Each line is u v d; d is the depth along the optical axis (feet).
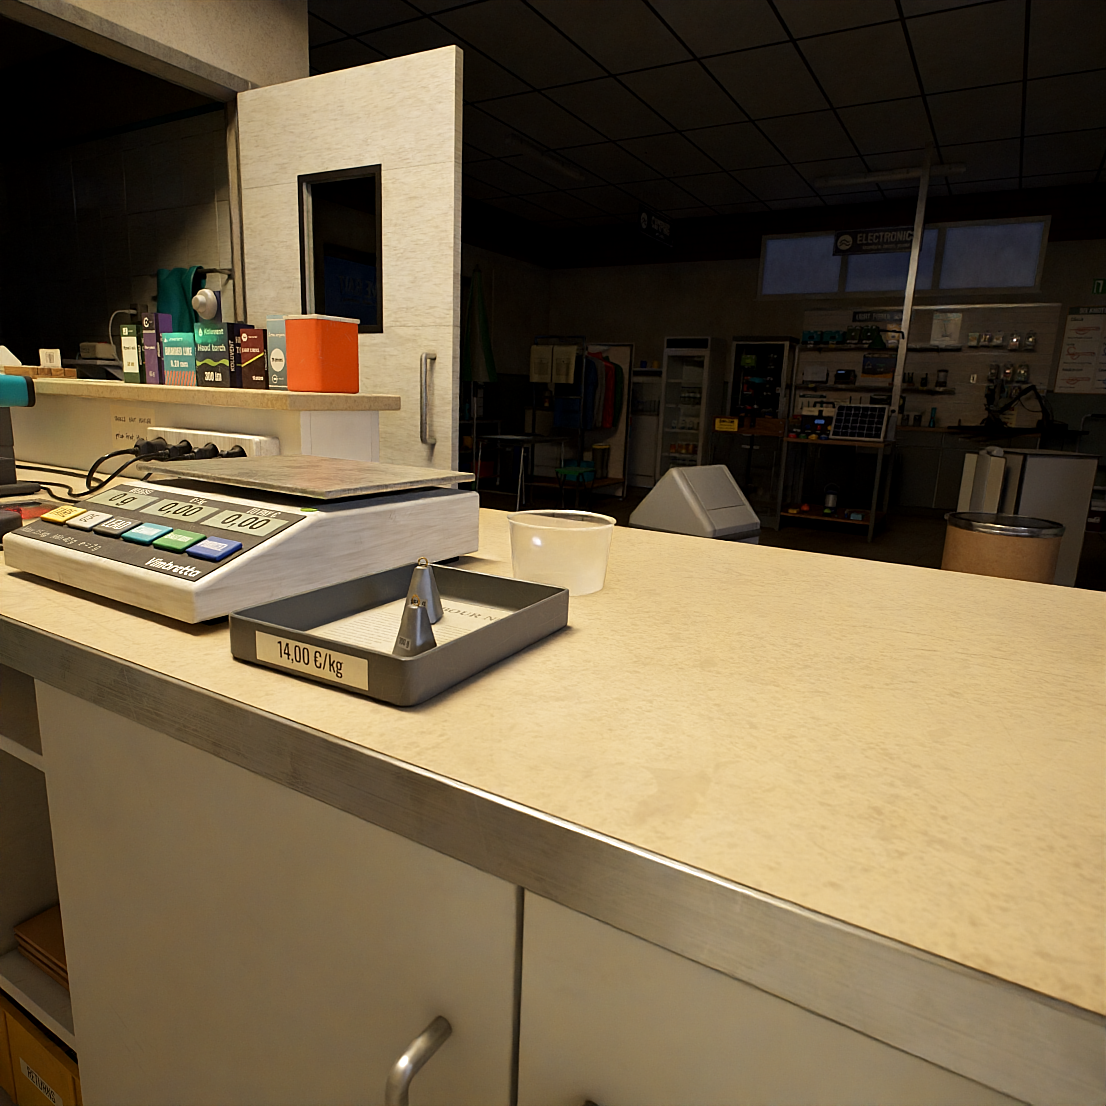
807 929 0.856
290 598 1.692
